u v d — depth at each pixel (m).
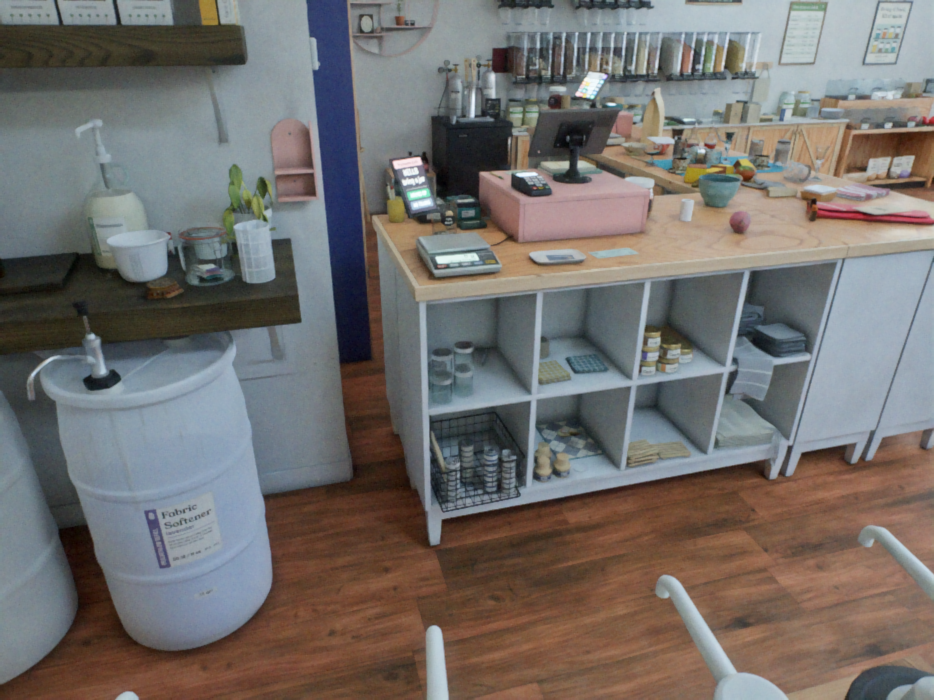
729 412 2.575
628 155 3.711
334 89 2.938
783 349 2.334
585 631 1.962
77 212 1.946
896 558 0.497
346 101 2.973
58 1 1.491
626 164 3.482
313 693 1.779
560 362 2.304
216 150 1.975
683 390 2.539
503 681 1.811
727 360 2.259
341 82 2.933
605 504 2.486
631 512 2.445
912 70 7.348
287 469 2.520
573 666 1.854
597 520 2.405
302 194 2.072
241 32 1.595
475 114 6.255
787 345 2.325
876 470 2.677
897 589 2.109
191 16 1.812
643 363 2.194
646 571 2.179
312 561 2.220
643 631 1.962
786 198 2.767
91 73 1.806
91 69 1.802
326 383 2.412
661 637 1.942
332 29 2.833
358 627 1.975
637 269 1.977
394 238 2.239
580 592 2.097
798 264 2.155
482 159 5.811
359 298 3.400
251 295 1.678
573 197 2.172
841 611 2.029
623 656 1.883
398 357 2.371
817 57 6.964
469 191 5.906
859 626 1.978
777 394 2.551
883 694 0.497
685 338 2.482
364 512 2.445
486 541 2.306
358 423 2.997
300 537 2.325
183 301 1.641
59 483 2.300
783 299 2.459
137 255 1.704
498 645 1.917
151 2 1.538
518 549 2.271
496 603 2.057
